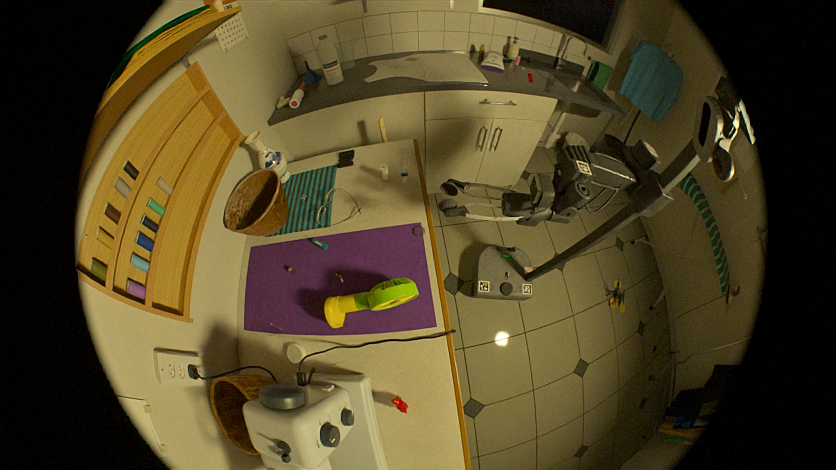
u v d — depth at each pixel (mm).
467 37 846
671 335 820
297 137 823
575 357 972
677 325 776
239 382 243
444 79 715
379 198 603
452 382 391
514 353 1036
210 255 388
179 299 240
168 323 190
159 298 180
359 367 408
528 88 714
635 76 673
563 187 351
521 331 1091
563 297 1159
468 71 758
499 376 981
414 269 509
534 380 945
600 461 462
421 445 317
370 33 774
